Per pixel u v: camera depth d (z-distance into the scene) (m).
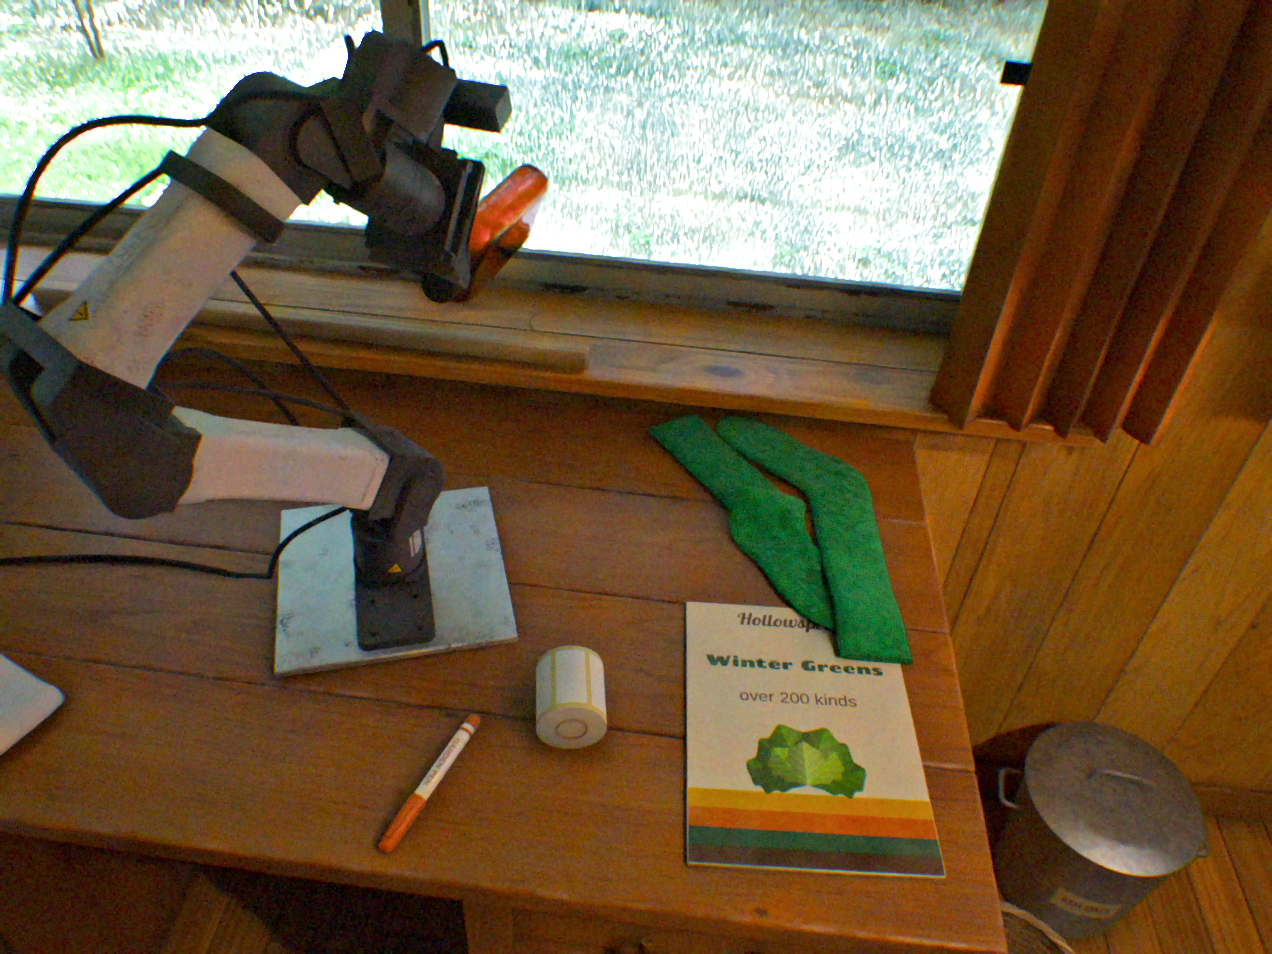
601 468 1.098
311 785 0.771
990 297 0.974
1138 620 1.363
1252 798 1.577
